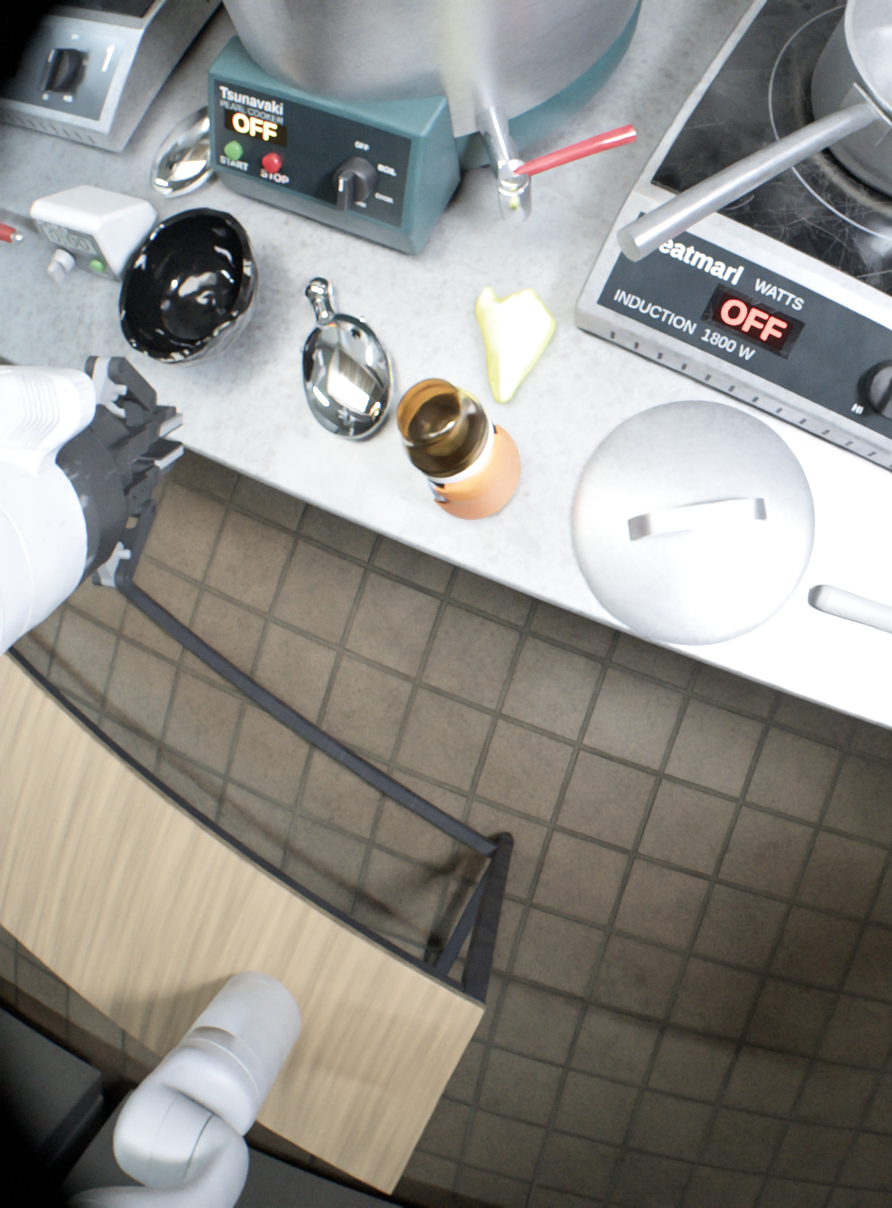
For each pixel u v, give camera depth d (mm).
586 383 675
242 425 577
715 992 1586
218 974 673
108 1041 1134
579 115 668
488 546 649
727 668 712
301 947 710
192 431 560
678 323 636
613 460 672
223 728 1288
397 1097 733
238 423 575
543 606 1501
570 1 474
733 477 697
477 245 643
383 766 1396
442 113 499
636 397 688
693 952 1576
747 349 652
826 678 737
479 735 1458
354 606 1386
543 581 663
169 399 551
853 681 745
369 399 591
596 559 668
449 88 491
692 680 1589
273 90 450
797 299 641
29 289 487
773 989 1623
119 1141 370
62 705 630
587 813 1519
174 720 1251
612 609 674
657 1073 1542
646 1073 1537
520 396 657
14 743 593
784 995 1630
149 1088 418
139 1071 1155
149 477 379
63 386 241
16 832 587
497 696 1471
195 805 1260
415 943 1402
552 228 663
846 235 640
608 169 678
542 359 663
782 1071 1624
